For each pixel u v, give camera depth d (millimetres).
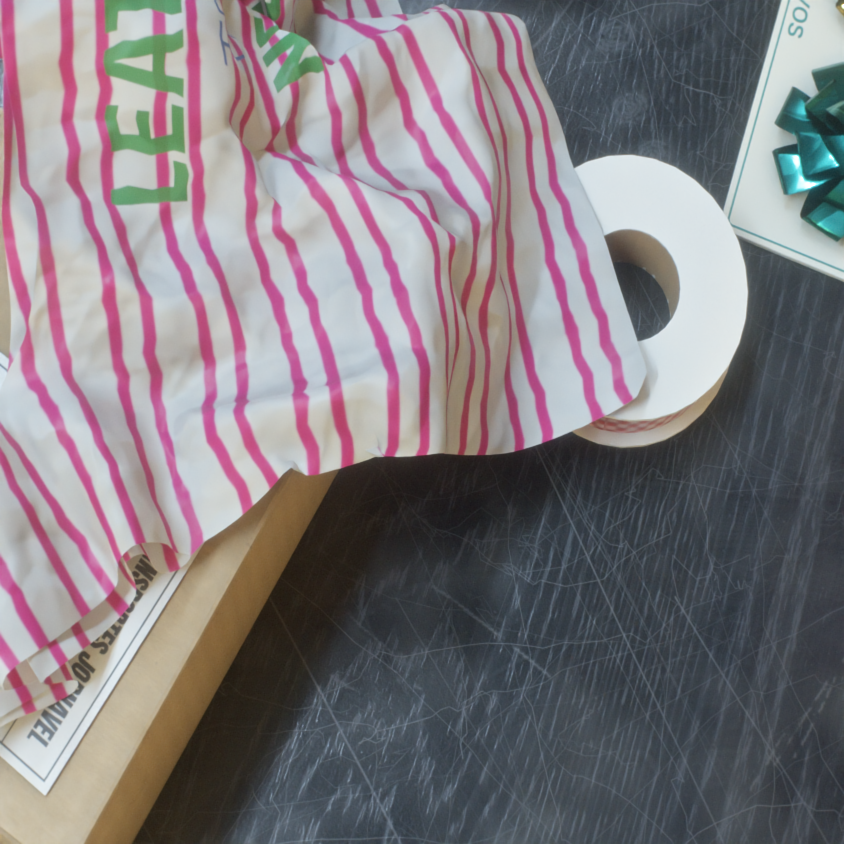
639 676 656
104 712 577
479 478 674
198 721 642
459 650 657
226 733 647
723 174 710
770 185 706
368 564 664
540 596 663
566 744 648
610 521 671
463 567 665
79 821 568
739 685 656
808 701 655
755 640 660
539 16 726
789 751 650
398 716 650
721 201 707
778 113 715
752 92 720
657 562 667
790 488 676
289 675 653
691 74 721
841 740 651
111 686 578
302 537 667
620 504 673
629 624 661
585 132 713
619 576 665
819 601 665
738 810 644
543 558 667
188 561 589
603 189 679
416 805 641
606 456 678
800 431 682
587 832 640
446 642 657
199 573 590
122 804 592
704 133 714
